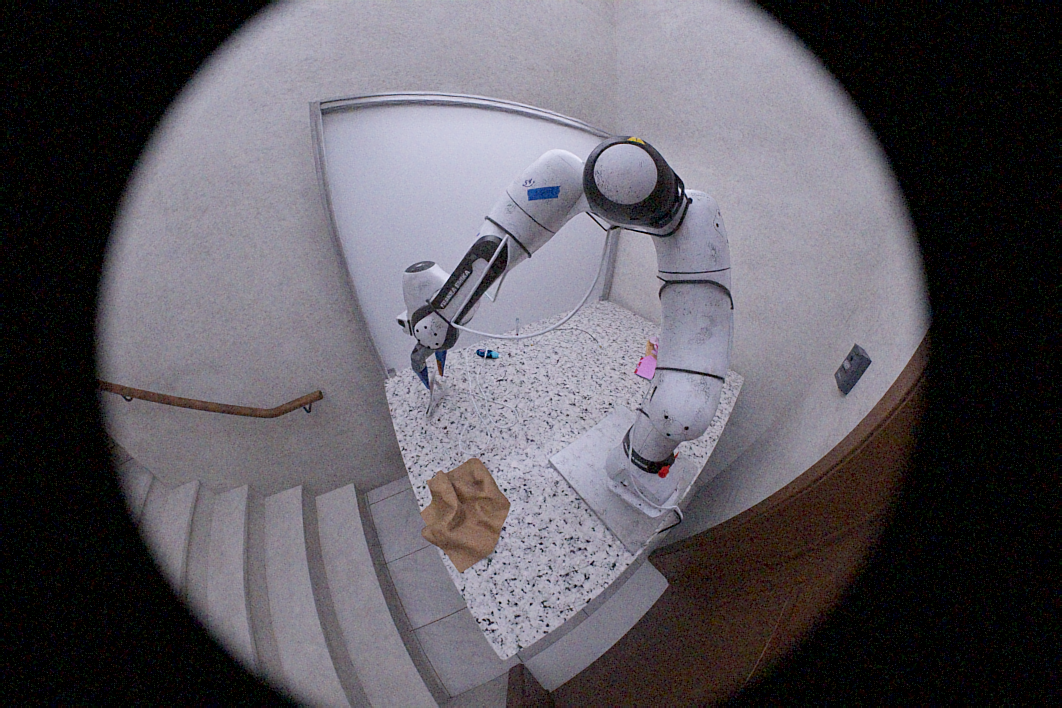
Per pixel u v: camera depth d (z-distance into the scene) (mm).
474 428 668
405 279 443
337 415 861
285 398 677
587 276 1227
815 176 280
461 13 303
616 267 1292
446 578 839
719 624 248
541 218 301
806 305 481
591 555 372
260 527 584
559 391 787
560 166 253
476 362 921
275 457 725
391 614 562
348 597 570
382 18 223
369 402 934
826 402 332
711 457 1032
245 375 536
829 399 321
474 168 641
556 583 329
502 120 582
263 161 315
